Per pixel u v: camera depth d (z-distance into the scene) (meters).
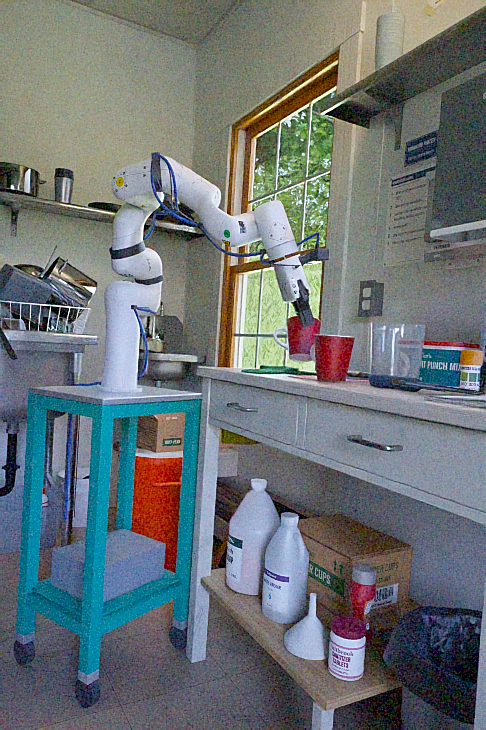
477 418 0.756
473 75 1.446
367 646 1.273
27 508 1.509
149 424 2.125
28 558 1.509
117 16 2.847
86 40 2.793
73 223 2.818
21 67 2.658
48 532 2.560
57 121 2.751
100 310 2.912
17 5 2.634
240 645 1.701
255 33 2.508
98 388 1.542
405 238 1.631
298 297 1.351
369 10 1.821
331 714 1.078
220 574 1.616
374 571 1.256
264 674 1.559
